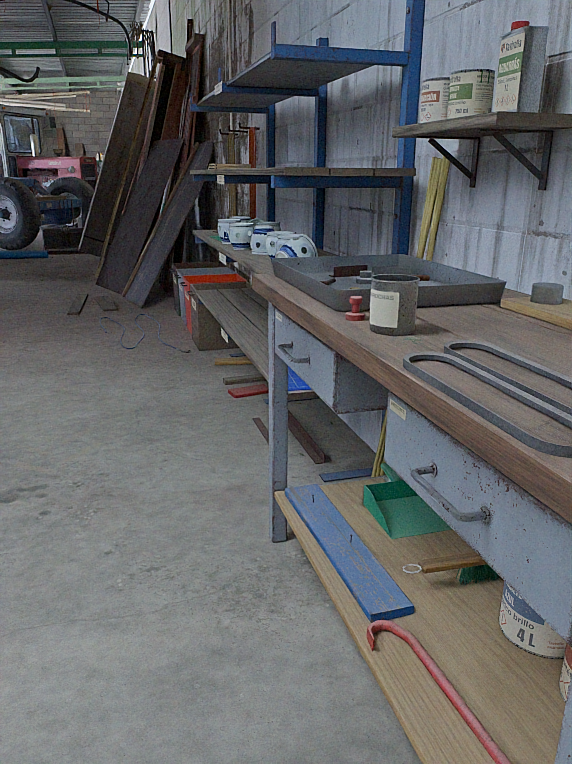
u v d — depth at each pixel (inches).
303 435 112.46
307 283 59.12
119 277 249.34
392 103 89.61
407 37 80.27
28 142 526.88
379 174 79.30
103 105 778.84
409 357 38.32
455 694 46.47
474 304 56.20
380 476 83.50
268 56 82.41
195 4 235.75
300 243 86.41
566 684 46.55
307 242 87.09
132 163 309.83
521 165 63.69
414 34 79.49
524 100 55.40
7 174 507.53
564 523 26.94
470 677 49.15
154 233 235.83
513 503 30.25
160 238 229.60
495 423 29.01
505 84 57.06
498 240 68.44
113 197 311.89
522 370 37.28
